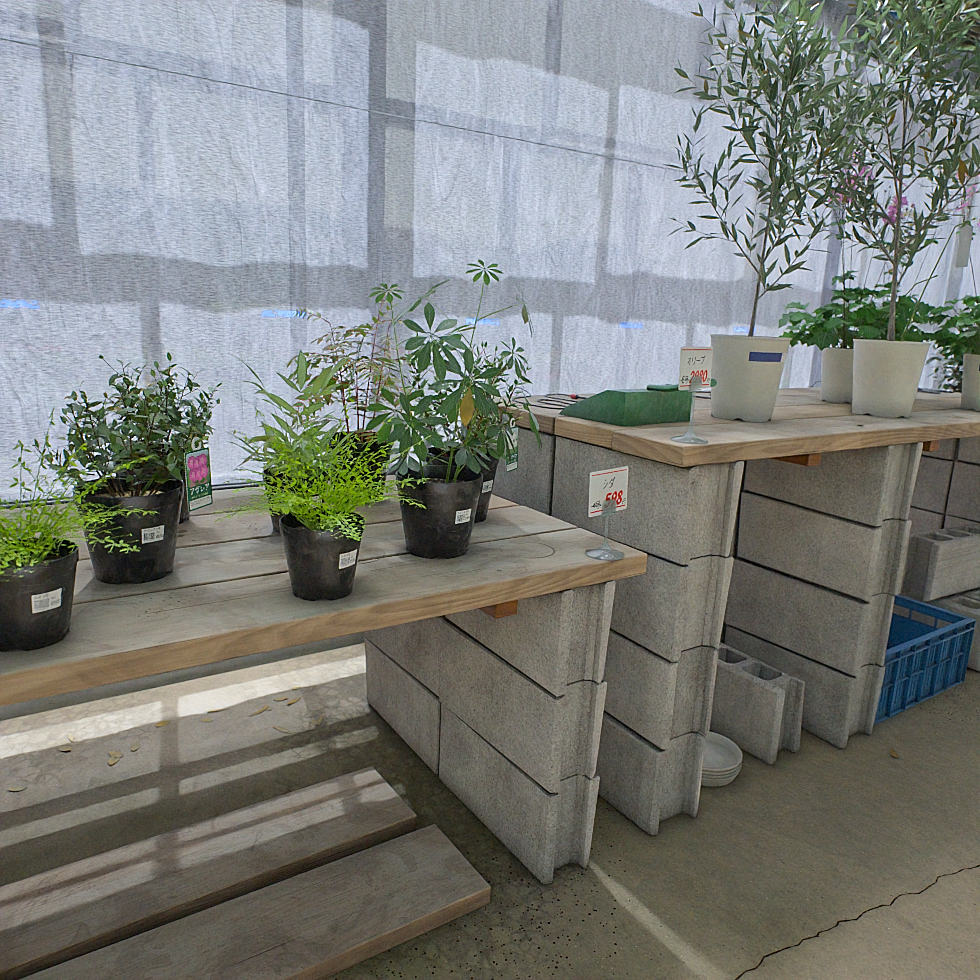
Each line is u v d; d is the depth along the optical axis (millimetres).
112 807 1578
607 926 1328
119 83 1664
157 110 1703
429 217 2120
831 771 1820
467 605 1182
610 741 1636
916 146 3322
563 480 1696
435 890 1345
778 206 1762
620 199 2474
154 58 1682
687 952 1280
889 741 1963
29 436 1699
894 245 2030
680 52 2488
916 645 2109
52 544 903
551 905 1369
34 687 867
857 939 1324
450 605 1164
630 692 1583
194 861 1388
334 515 1055
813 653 1960
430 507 1269
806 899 1410
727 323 2872
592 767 1413
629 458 1524
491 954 1259
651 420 1647
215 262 1827
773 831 1595
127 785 1651
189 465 1089
